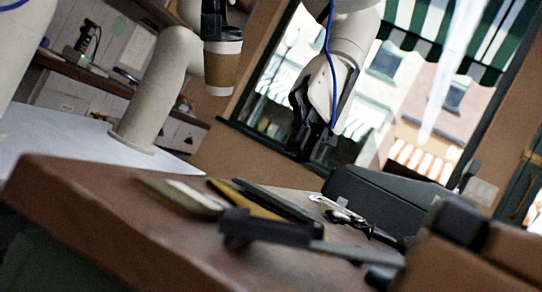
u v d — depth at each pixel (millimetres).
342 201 1431
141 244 324
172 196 422
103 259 329
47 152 783
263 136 3249
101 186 368
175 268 317
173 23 2581
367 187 1423
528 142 2775
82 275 348
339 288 441
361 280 531
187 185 505
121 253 326
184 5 1247
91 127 1228
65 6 2156
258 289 320
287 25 3315
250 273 346
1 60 663
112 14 2440
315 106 776
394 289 353
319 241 416
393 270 560
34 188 347
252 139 3150
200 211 420
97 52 2472
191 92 3280
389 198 1406
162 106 1250
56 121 1071
